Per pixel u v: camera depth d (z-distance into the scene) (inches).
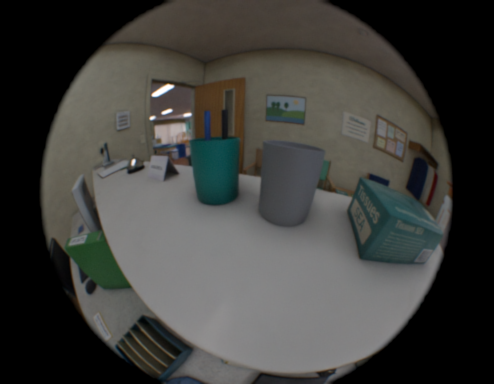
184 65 46.71
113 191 8.80
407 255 2.04
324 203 8.31
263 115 67.96
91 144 20.44
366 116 41.34
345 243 4.90
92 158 22.82
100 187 9.56
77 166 15.58
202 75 64.09
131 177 12.30
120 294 7.37
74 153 12.49
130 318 5.09
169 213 6.81
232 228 6.14
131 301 7.49
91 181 24.28
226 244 5.23
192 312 2.49
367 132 45.29
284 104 60.05
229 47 42.30
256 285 3.60
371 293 2.14
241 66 55.39
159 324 6.30
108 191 8.73
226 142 6.22
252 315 2.62
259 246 5.19
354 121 46.82
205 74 64.82
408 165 33.79
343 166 61.48
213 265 4.24
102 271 6.05
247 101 66.95
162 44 22.41
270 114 66.01
